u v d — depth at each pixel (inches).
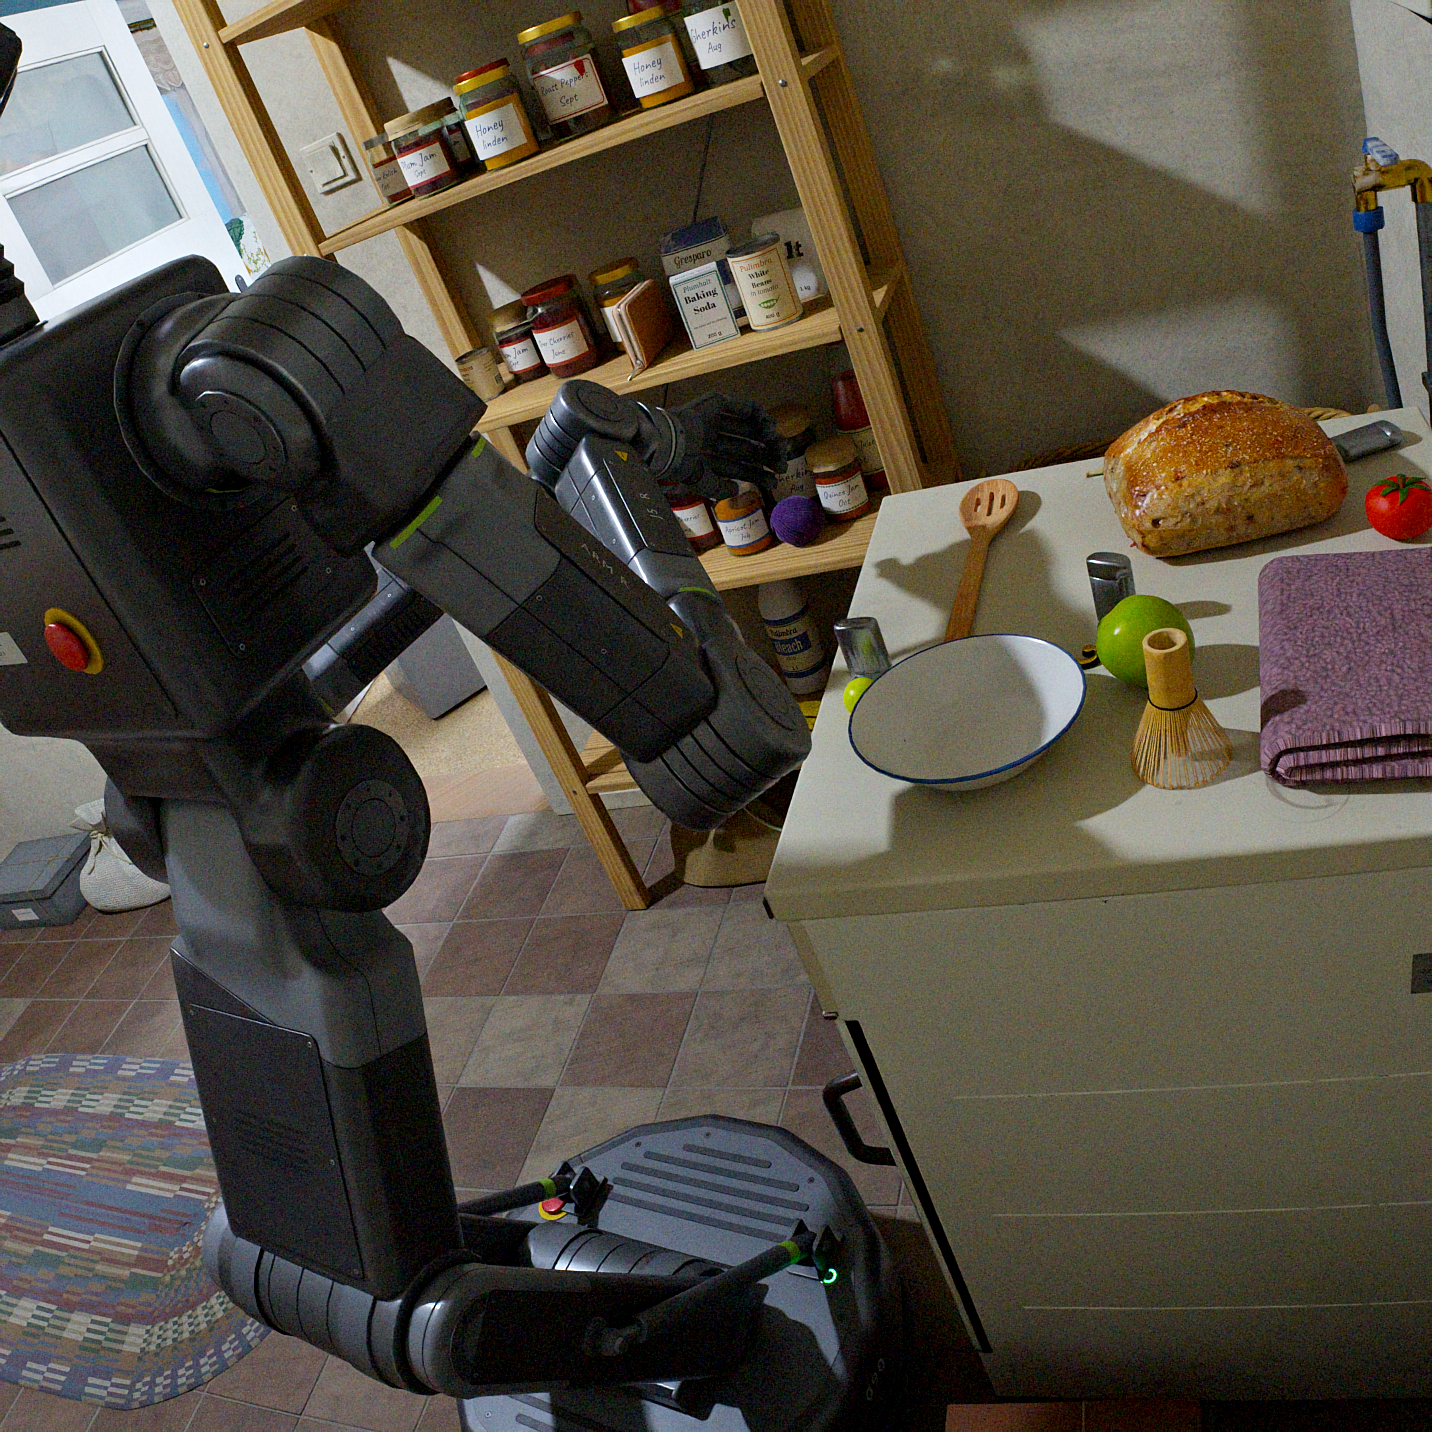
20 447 22.08
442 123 66.91
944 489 48.72
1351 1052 31.29
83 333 22.56
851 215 65.32
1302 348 63.45
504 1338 33.62
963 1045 34.81
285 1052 31.99
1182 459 37.19
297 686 30.40
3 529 24.24
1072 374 68.06
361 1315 32.34
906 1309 51.60
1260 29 53.69
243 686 26.34
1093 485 44.84
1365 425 40.54
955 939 32.06
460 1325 32.09
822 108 61.84
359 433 22.37
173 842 32.40
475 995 86.14
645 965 82.78
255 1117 33.54
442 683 121.58
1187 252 61.91
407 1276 32.51
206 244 117.63
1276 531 37.27
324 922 32.27
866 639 37.40
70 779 117.11
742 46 53.69
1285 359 64.12
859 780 35.09
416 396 23.39
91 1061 94.87
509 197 69.08
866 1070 36.66
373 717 129.17
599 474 33.49
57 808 121.08
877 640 37.42
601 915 88.78
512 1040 81.03
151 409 23.04
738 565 68.86
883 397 58.87
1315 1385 43.95
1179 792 30.10
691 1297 40.56
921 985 33.55
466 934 92.34
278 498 27.03
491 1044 81.39
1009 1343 46.53
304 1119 32.17
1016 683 34.98
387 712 128.94
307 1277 33.99
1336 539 36.62
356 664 42.28
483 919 93.31
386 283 74.51
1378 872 27.28
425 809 32.62
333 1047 30.94
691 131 64.26
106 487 23.19
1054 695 33.60
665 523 33.25
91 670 26.33
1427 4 15.30
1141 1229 38.93
